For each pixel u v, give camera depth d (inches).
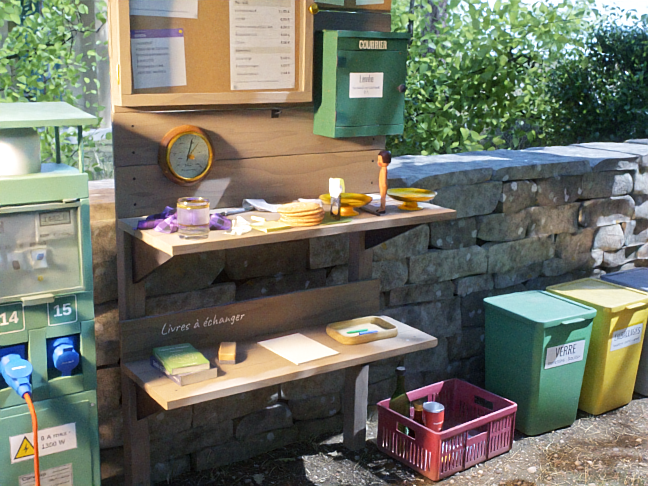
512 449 116.26
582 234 142.45
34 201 75.20
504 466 111.31
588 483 107.60
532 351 116.11
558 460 113.46
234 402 109.58
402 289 121.89
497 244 131.28
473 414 120.71
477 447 112.89
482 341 133.52
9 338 76.47
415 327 124.71
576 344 119.04
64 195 76.61
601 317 122.47
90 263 79.35
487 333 123.74
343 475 108.27
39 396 79.21
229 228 84.47
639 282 135.13
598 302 124.00
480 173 125.92
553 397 119.52
